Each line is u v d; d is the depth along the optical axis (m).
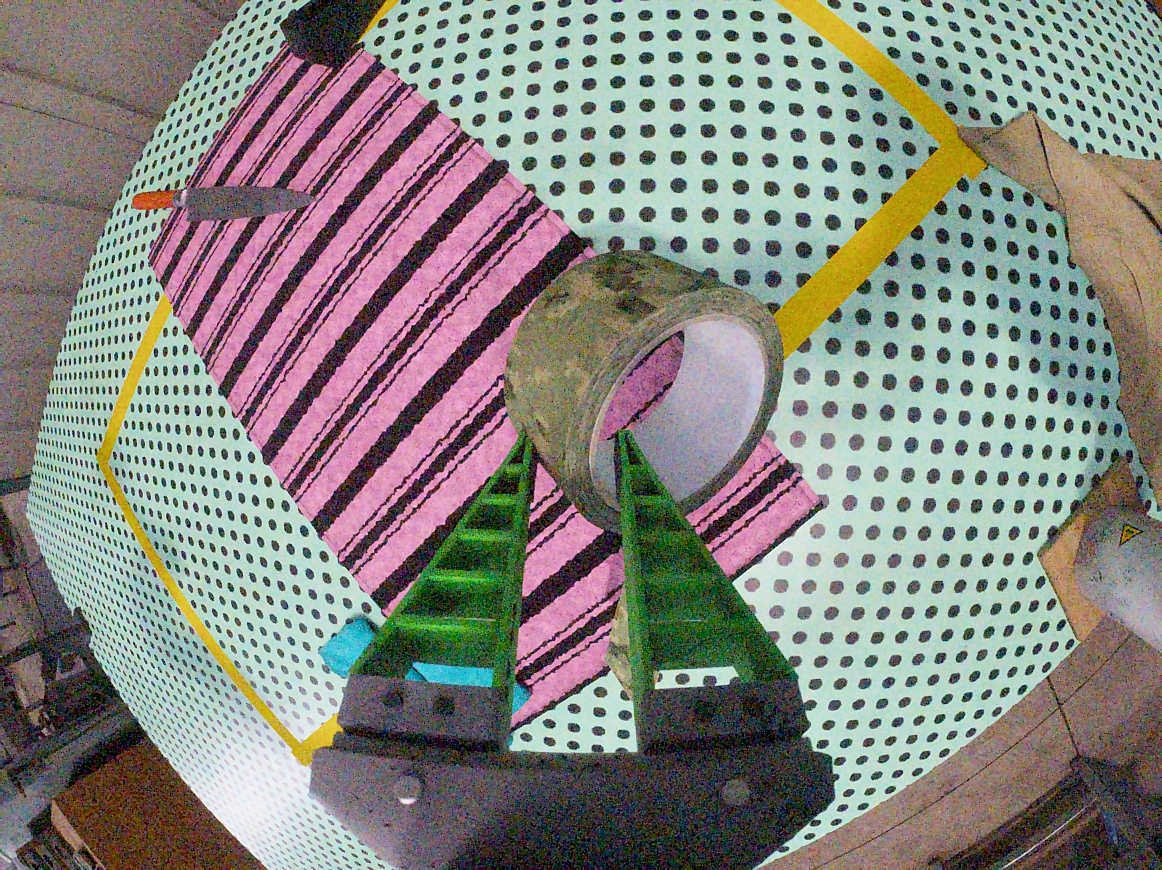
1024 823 0.971
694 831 0.072
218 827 1.589
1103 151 0.248
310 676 0.480
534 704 0.417
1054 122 0.259
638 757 0.092
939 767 1.030
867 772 0.365
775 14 0.304
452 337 0.389
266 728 0.519
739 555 0.364
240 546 0.477
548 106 0.353
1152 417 0.267
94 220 0.557
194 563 0.503
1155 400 0.264
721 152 0.333
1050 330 0.291
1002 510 0.318
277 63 0.394
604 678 0.404
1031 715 0.952
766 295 0.341
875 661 0.354
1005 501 0.316
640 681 0.106
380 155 0.383
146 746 1.589
